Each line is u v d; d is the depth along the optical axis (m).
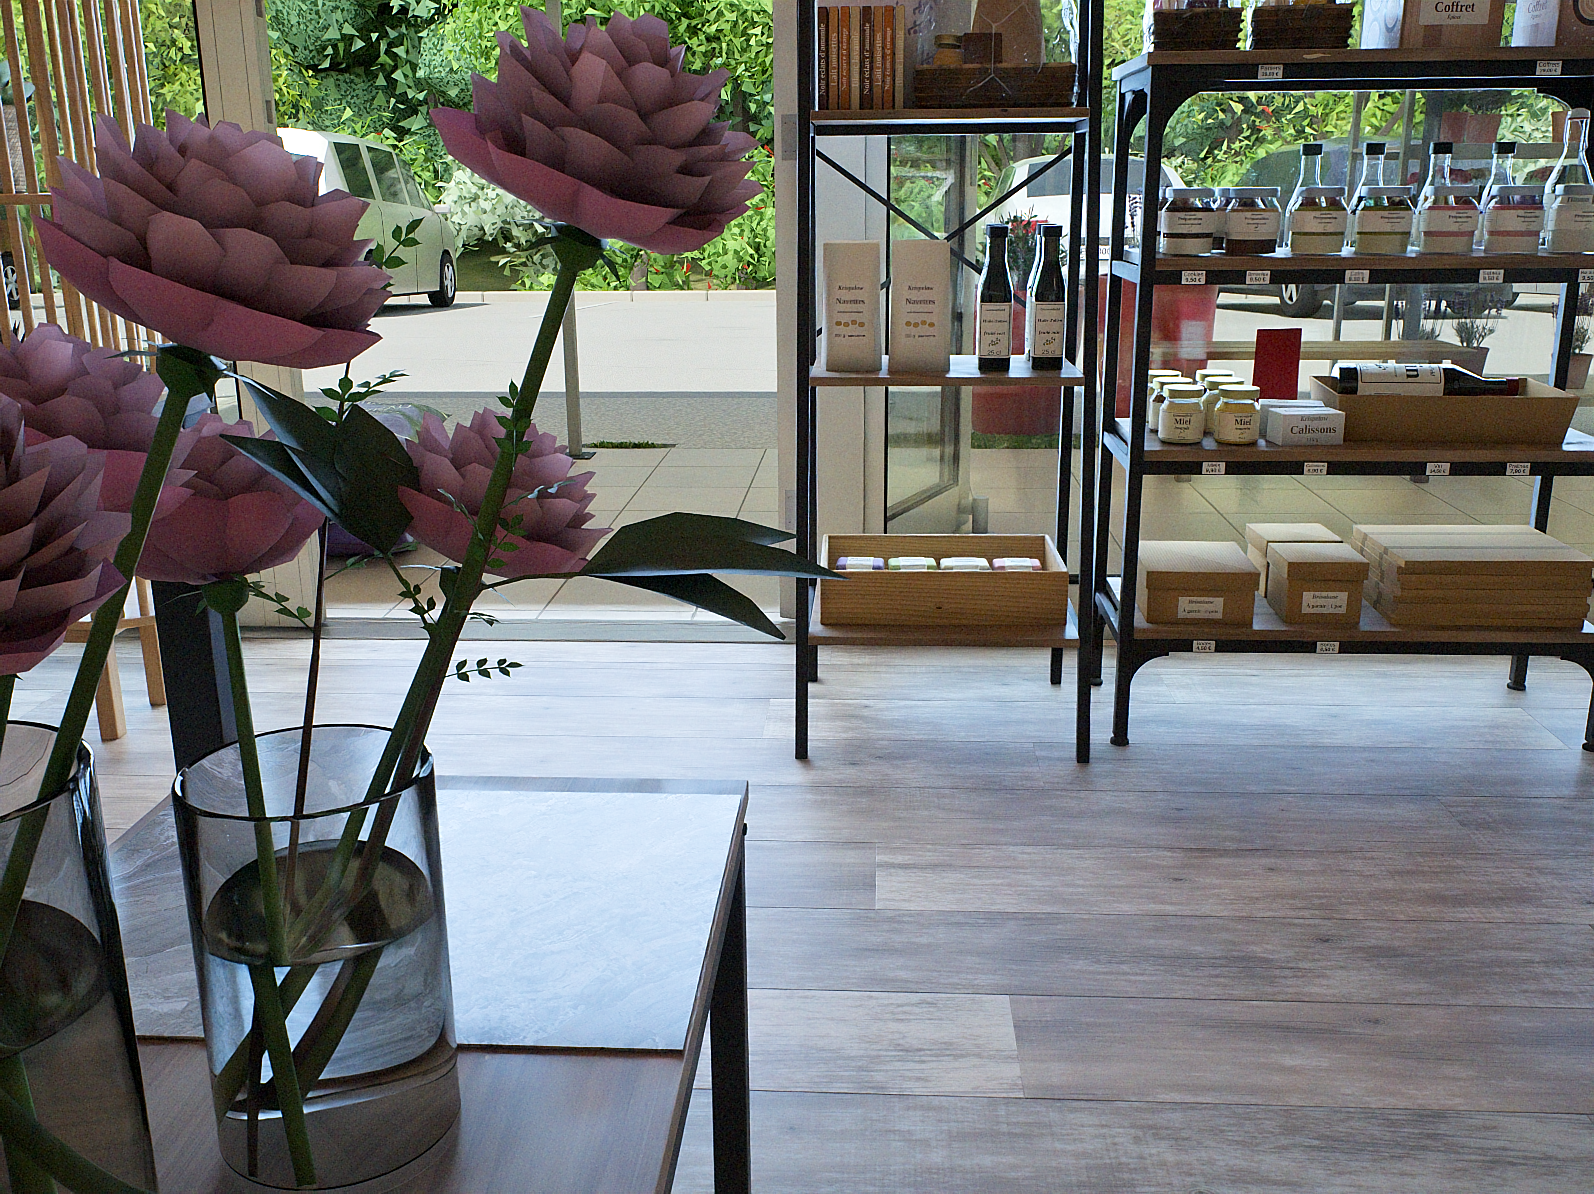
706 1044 1.573
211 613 1.068
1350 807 2.150
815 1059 1.544
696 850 0.889
